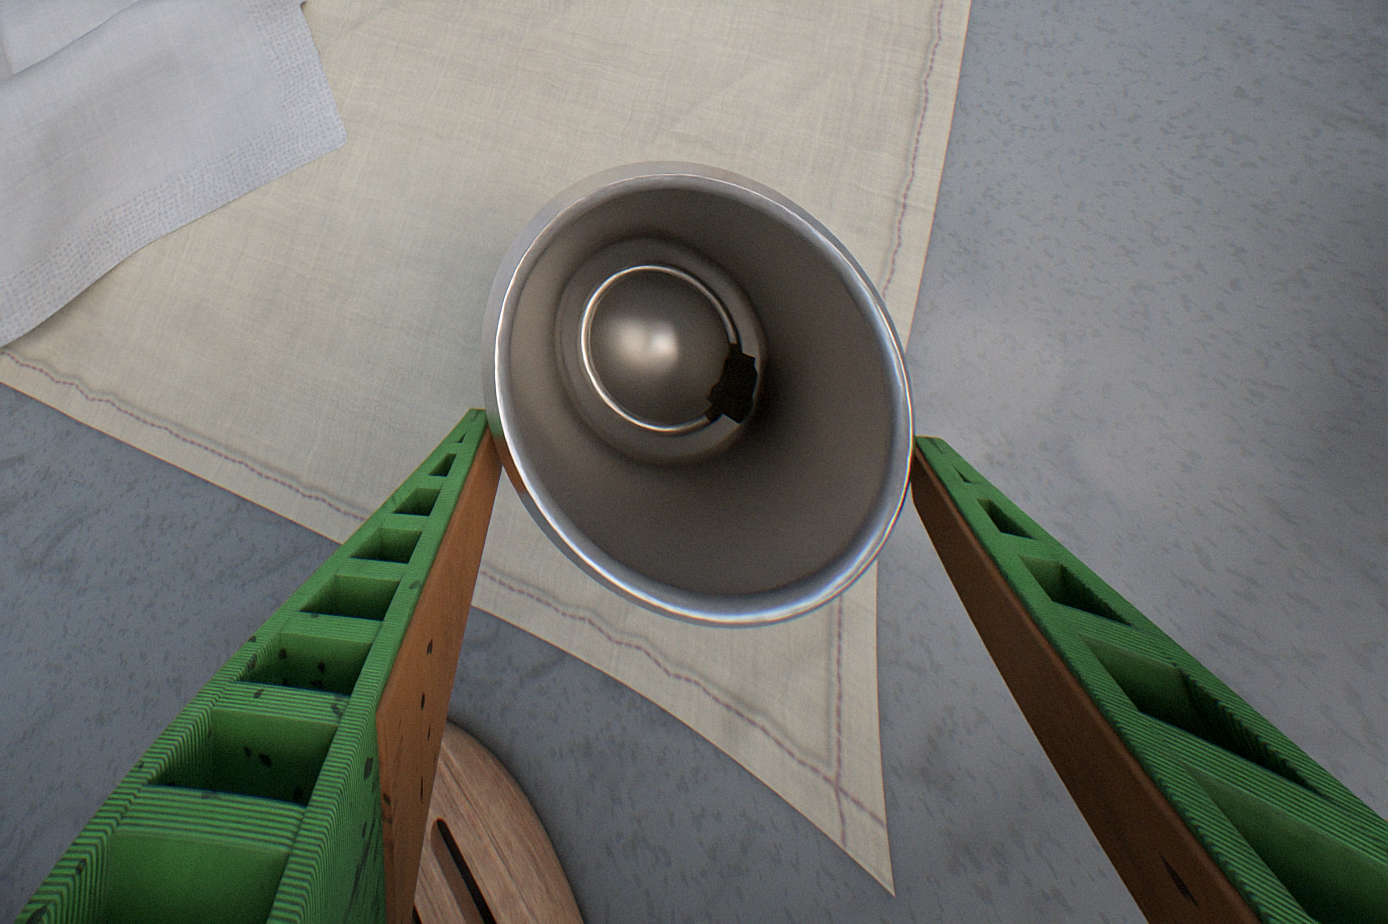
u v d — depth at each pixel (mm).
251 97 333
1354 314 242
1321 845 82
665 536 167
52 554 290
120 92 323
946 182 270
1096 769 89
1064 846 222
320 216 311
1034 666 95
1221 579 229
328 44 336
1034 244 259
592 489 182
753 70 295
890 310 259
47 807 267
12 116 303
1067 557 103
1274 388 239
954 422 247
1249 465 235
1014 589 98
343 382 287
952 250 263
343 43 335
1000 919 221
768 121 287
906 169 273
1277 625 227
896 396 112
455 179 304
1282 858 83
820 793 228
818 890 225
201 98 334
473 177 303
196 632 272
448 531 112
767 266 202
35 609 285
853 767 228
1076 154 265
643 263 278
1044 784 224
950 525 112
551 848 233
